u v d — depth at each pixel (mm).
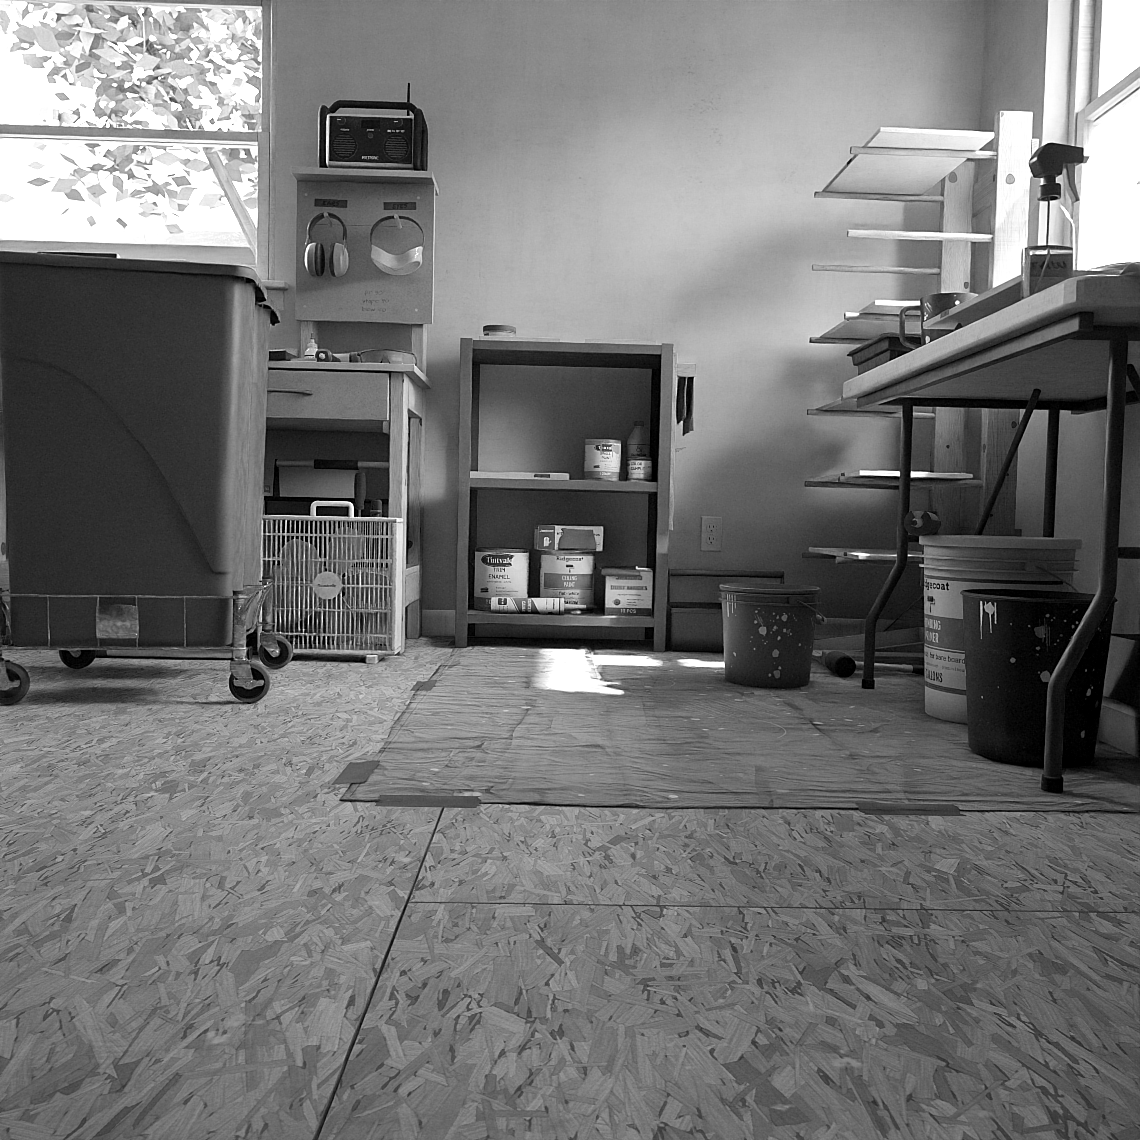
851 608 3539
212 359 2149
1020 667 1771
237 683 2189
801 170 3466
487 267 3458
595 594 3517
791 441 3508
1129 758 1859
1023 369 2083
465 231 3450
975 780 1682
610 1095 745
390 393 2956
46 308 2089
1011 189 2885
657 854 1280
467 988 907
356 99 3422
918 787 1628
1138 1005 905
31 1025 825
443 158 3438
